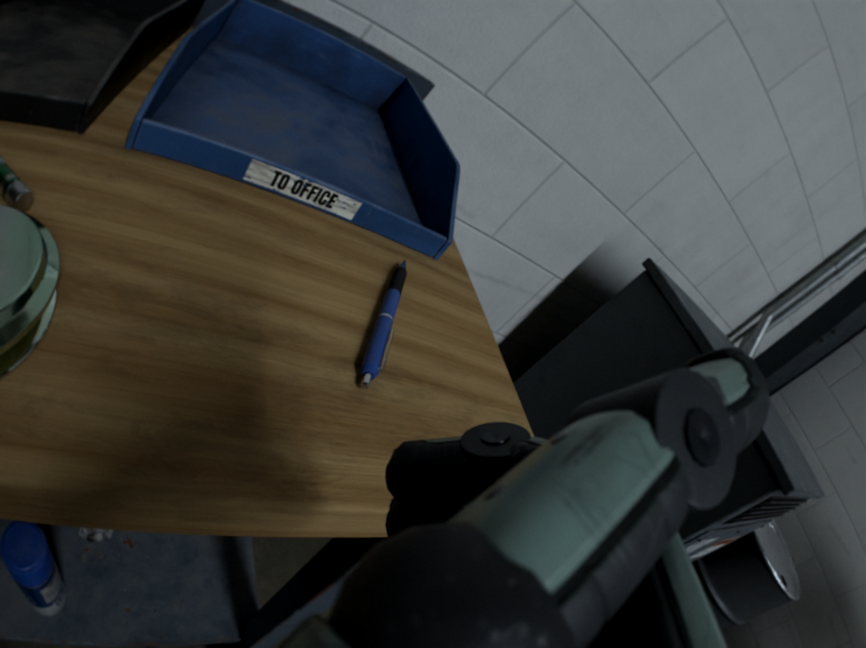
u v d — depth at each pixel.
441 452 0.088
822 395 1.687
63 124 0.137
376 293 0.276
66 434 0.109
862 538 1.502
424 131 0.403
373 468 0.202
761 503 0.687
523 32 0.484
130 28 0.216
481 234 0.806
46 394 0.107
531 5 0.448
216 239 0.201
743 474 0.680
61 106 0.127
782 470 0.625
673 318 0.796
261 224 0.232
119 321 0.141
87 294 0.133
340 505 0.180
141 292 0.154
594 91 0.596
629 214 0.860
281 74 0.364
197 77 0.254
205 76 0.263
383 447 0.213
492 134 0.628
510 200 0.755
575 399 0.935
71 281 0.128
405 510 0.099
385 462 0.209
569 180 0.749
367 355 0.228
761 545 1.317
